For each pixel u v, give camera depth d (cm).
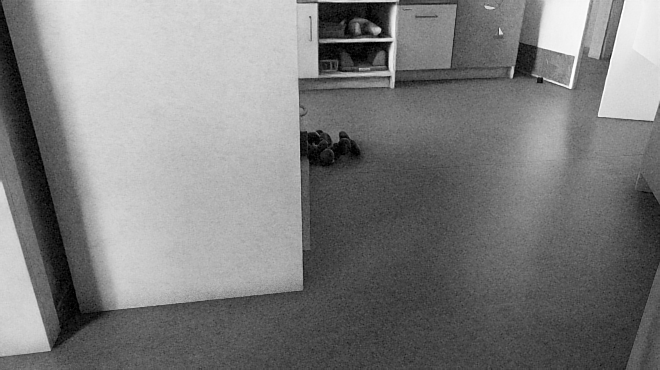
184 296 107.6
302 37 282.2
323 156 182.6
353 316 104.0
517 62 355.8
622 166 184.2
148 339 97.5
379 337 98.1
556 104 269.2
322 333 99.1
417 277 117.3
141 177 95.3
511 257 125.6
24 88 85.5
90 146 91.3
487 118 243.7
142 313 104.9
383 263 122.9
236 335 98.6
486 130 225.4
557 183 169.4
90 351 94.5
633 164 186.1
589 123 235.8
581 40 288.7
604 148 202.7
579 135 218.7
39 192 96.9
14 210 83.8
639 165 185.2
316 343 96.5
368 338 97.8
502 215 147.2
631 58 230.7
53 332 96.2
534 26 332.8
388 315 104.4
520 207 152.2
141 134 92.0
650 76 230.9
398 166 183.8
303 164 100.2
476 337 98.2
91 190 94.7
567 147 203.9
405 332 99.5
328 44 357.2
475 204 154.0
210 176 97.6
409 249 129.1
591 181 171.1
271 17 87.7
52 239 101.5
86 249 99.3
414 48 312.3
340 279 116.4
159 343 96.5
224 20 86.6
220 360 92.3
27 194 91.7
